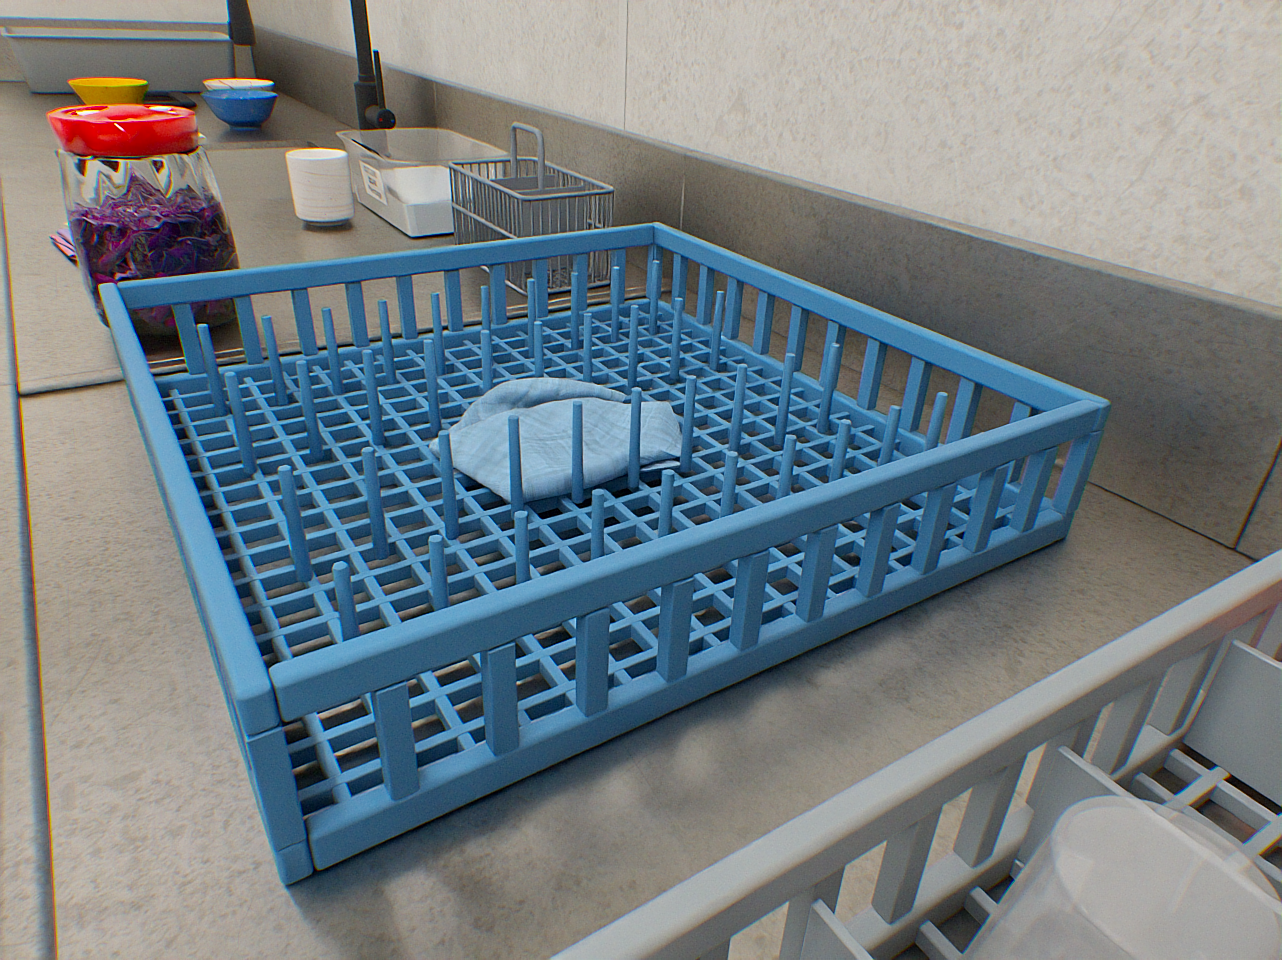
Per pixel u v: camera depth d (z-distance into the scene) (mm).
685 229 990
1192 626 340
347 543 518
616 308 805
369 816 344
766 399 722
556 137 1189
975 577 534
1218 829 363
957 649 475
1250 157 532
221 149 1727
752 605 421
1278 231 529
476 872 346
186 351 691
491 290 816
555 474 559
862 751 408
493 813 371
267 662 446
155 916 327
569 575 352
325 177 1167
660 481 623
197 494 398
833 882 266
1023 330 659
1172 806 371
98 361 772
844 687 445
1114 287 594
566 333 847
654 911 226
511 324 835
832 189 805
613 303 804
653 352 811
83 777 381
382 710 324
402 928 325
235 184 1765
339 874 344
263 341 812
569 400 653
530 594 341
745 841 363
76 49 2166
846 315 680
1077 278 614
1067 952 328
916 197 741
